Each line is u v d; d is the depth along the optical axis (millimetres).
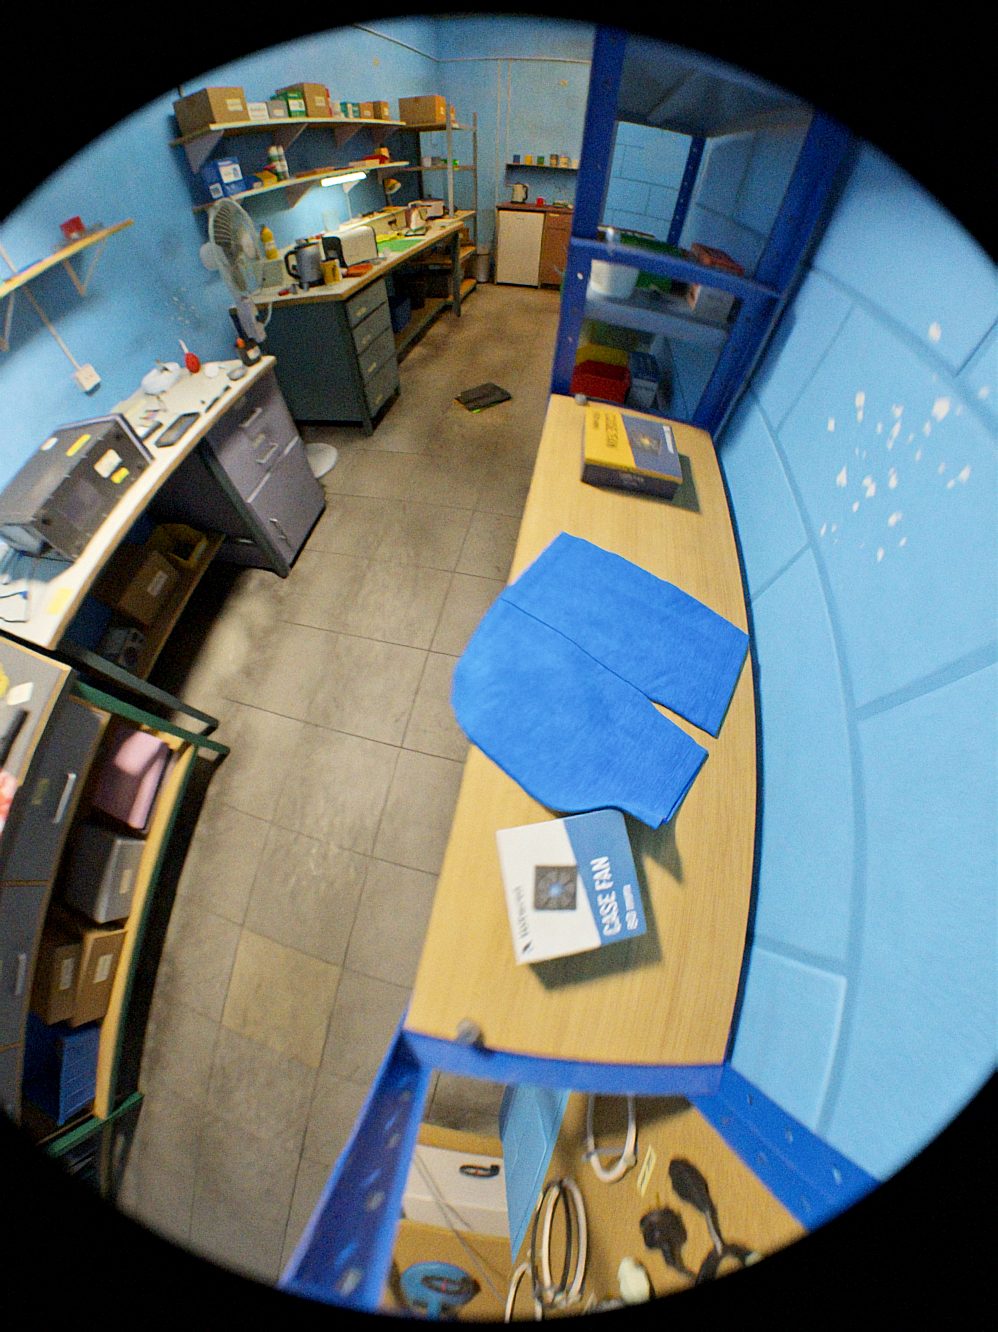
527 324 2885
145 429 909
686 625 379
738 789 315
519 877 259
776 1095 172
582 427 514
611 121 216
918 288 145
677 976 252
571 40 1193
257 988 1009
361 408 1923
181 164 716
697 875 286
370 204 1929
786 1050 189
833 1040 157
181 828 1220
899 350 185
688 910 274
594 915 247
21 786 526
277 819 1254
